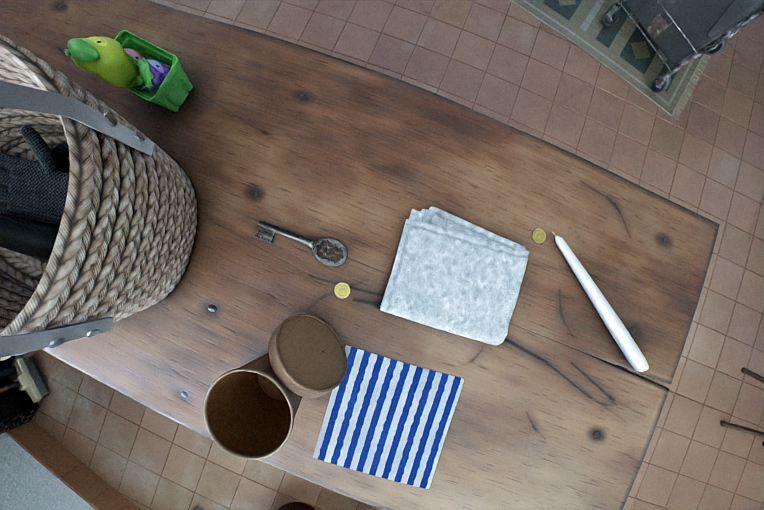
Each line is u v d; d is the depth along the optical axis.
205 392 0.324
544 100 1.150
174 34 0.348
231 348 0.327
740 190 1.133
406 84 0.344
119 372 0.324
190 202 0.311
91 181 0.175
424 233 0.319
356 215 0.336
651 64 1.160
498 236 0.323
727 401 1.084
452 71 1.155
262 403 0.299
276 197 0.337
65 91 0.172
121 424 1.075
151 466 1.067
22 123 0.301
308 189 0.337
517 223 0.336
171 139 0.341
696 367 1.092
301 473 0.319
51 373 1.085
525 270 0.333
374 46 1.163
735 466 1.068
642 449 0.321
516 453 0.322
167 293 0.316
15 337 0.152
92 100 0.203
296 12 1.169
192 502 1.060
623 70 1.157
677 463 1.070
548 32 1.169
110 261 0.203
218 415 0.240
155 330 0.327
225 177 0.338
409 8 1.171
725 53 1.169
